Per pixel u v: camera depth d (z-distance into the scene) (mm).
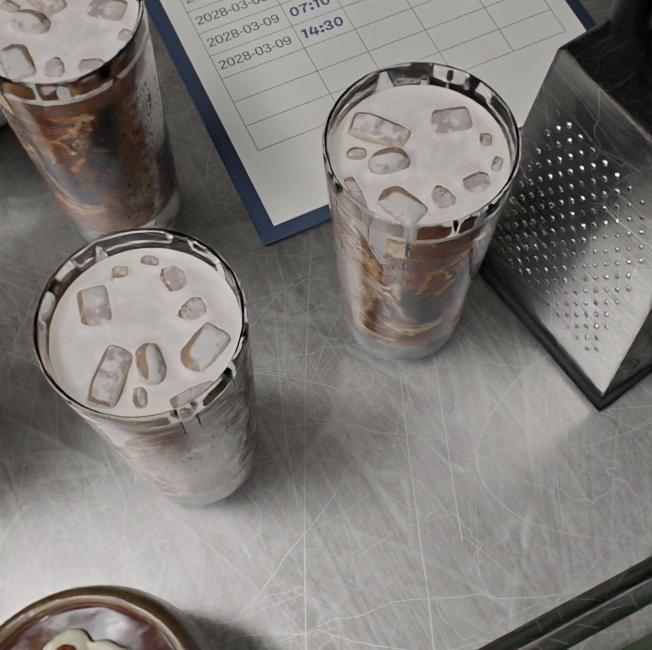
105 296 371
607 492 487
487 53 583
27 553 478
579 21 591
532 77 576
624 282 427
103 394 353
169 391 358
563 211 438
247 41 587
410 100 405
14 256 539
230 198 552
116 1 424
